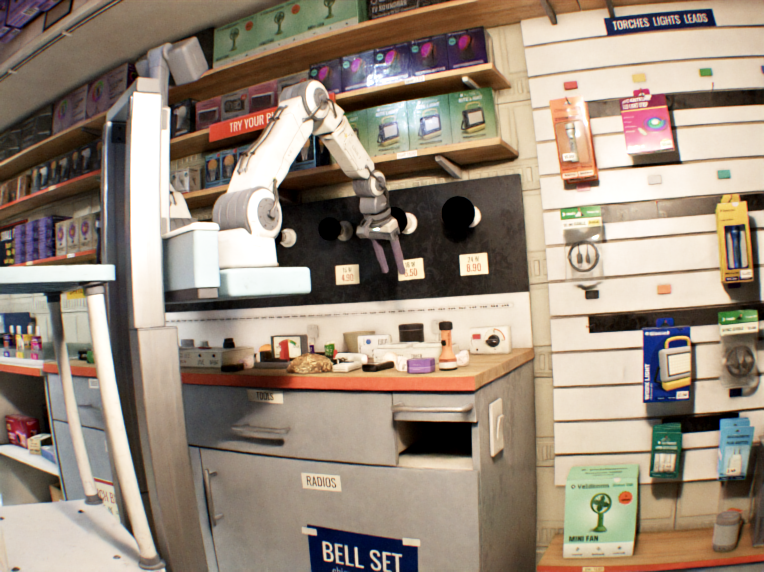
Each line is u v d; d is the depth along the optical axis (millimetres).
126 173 1105
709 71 1525
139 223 1094
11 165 2807
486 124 1721
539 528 1768
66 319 2749
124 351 1246
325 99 1324
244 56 2032
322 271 2077
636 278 1643
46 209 2854
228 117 2084
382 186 1533
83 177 2404
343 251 2043
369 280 2001
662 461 1474
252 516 1552
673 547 1456
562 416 1729
